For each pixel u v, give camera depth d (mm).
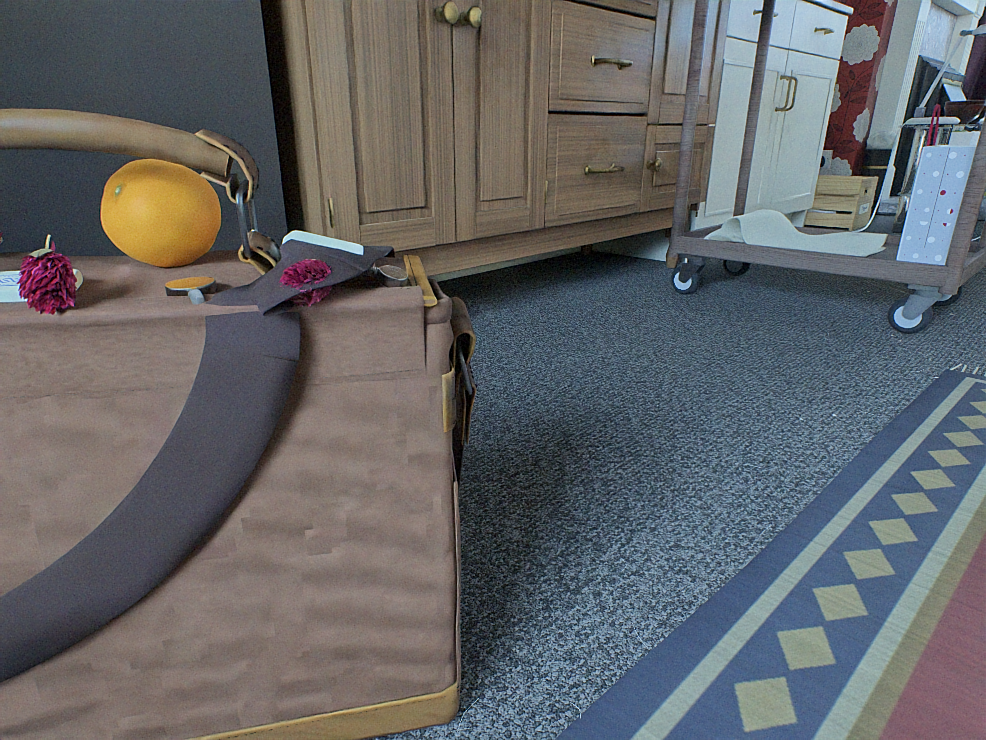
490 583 595
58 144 308
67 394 322
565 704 472
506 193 1264
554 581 598
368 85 985
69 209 776
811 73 2323
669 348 1240
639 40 1453
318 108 942
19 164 733
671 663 502
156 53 803
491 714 464
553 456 826
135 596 353
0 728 372
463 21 1080
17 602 339
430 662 426
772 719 457
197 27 829
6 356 310
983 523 687
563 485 759
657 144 1631
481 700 475
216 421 330
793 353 1216
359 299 334
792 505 723
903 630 540
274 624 386
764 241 1555
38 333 309
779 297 1622
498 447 849
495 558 629
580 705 471
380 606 399
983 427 907
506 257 1341
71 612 347
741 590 582
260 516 359
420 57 1048
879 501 724
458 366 401
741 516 702
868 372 1122
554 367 1137
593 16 1324
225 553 363
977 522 689
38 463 327
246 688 399
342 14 926
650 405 982
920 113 2504
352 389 352
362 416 358
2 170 723
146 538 342
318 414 352
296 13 910
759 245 1461
